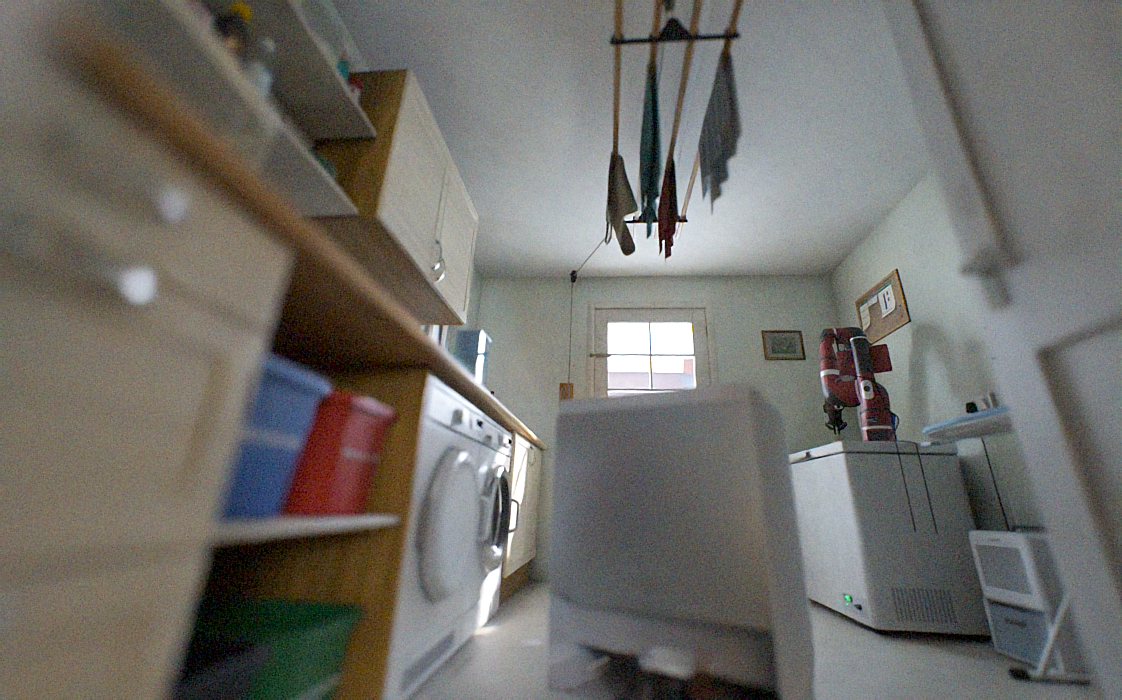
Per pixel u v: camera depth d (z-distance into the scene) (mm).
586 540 1276
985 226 1004
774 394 3402
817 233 3167
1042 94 873
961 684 1456
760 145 2420
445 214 2158
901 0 1297
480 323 3813
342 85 1449
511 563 2336
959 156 1080
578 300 3814
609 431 1344
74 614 421
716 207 2932
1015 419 936
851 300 3380
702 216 3028
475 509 1625
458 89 2153
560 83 2103
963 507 2122
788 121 2264
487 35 1898
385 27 1881
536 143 2461
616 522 1244
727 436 1154
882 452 2244
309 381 851
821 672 1518
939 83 1144
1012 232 950
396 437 1243
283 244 690
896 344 2851
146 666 487
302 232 684
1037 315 879
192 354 545
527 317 3797
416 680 1229
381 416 1136
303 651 860
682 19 1808
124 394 469
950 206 1115
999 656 1765
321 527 847
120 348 465
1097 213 761
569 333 3714
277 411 792
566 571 1280
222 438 582
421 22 1856
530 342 3714
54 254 382
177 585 522
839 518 2294
